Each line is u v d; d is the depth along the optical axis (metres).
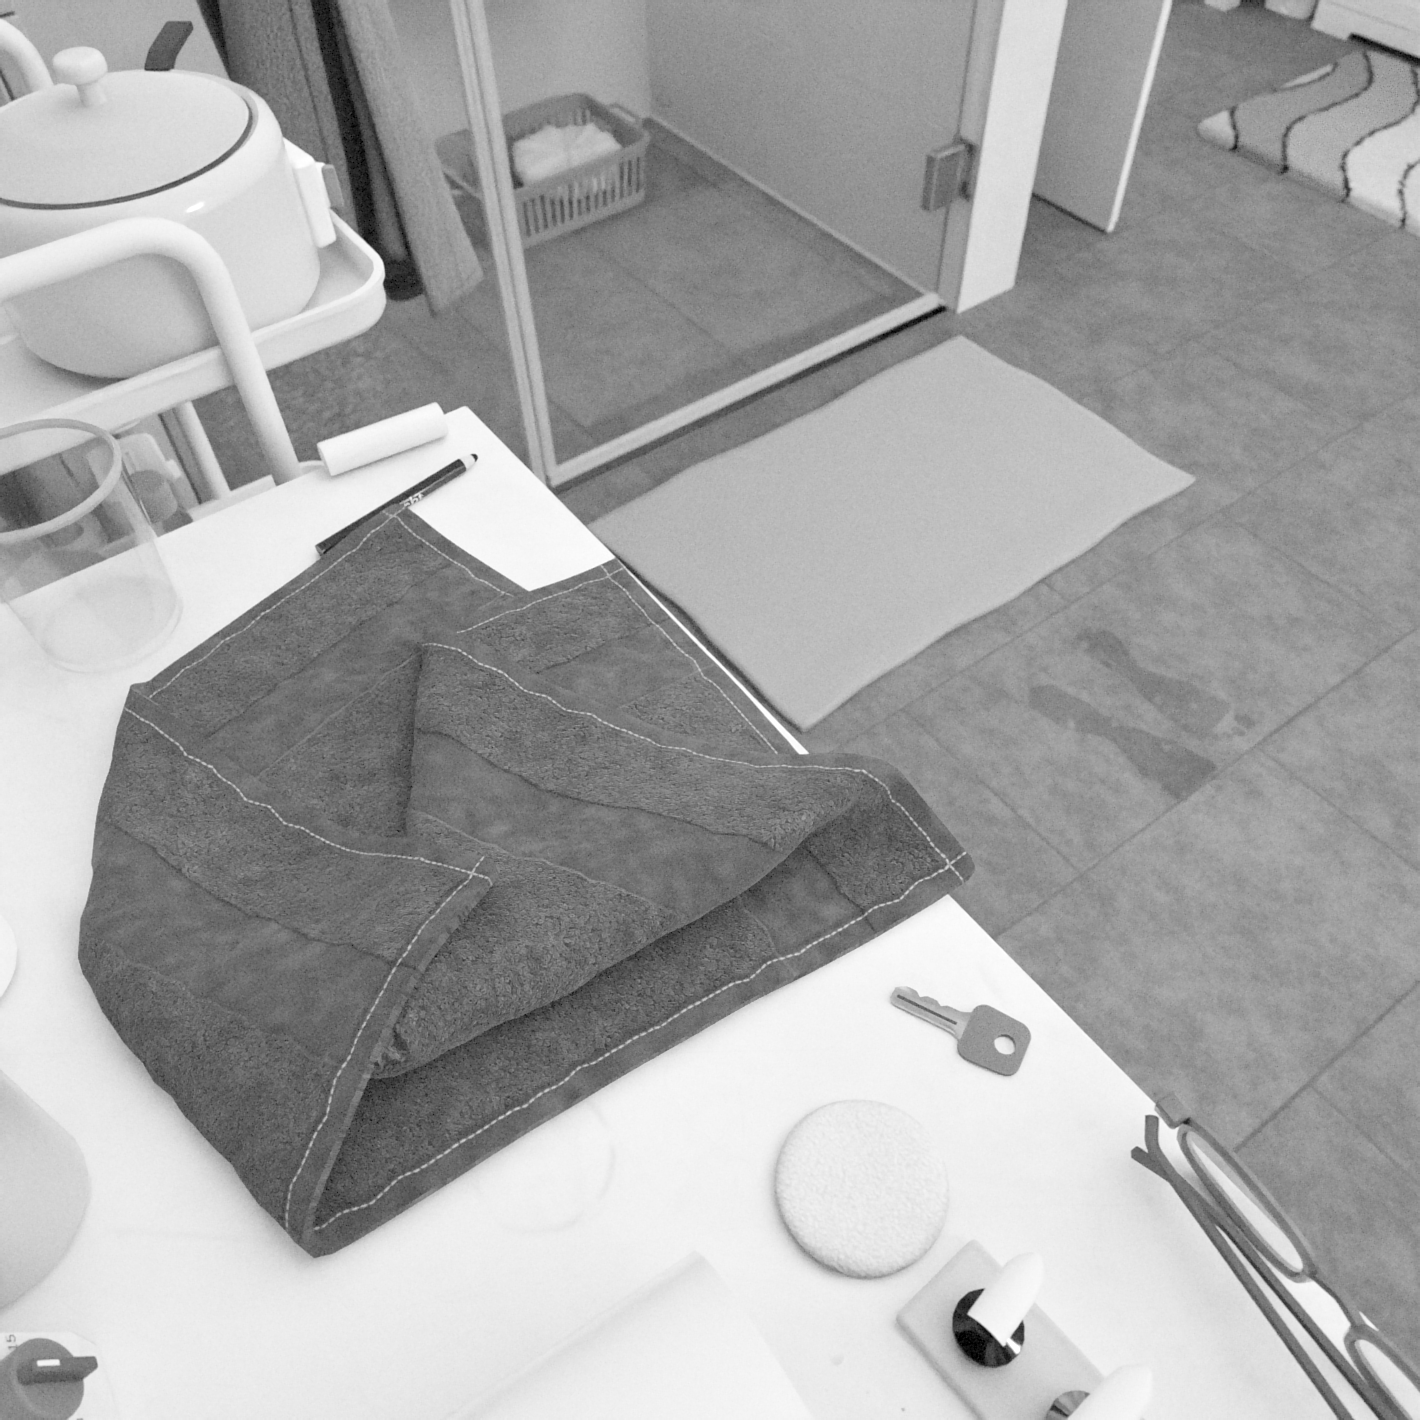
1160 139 2.405
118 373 0.616
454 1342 0.372
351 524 0.598
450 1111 0.410
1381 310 2.017
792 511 1.727
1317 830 1.376
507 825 0.468
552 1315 0.376
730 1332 0.292
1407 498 1.723
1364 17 2.616
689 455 1.821
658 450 1.831
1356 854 1.354
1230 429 1.830
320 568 0.582
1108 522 1.691
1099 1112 0.412
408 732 0.514
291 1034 0.400
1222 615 1.589
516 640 0.541
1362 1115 1.170
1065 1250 0.384
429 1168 0.398
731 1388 0.281
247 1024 0.406
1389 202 2.198
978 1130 0.409
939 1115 0.413
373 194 1.144
